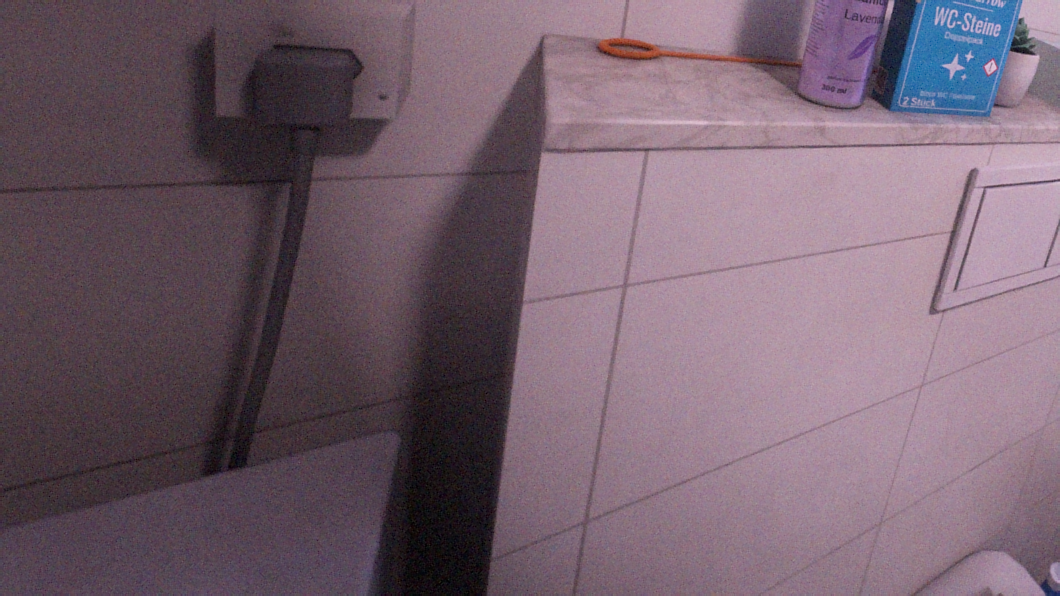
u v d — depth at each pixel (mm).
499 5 386
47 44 278
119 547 274
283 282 313
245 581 275
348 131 358
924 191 495
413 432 438
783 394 465
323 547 296
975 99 528
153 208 317
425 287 412
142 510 289
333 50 309
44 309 304
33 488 322
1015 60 580
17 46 273
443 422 450
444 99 384
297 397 385
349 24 310
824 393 497
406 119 374
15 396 307
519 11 394
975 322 619
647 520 417
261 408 375
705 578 477
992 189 536
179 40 303
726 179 367
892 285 508
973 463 727
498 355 460
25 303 299
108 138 299
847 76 431
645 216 340
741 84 425
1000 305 641
